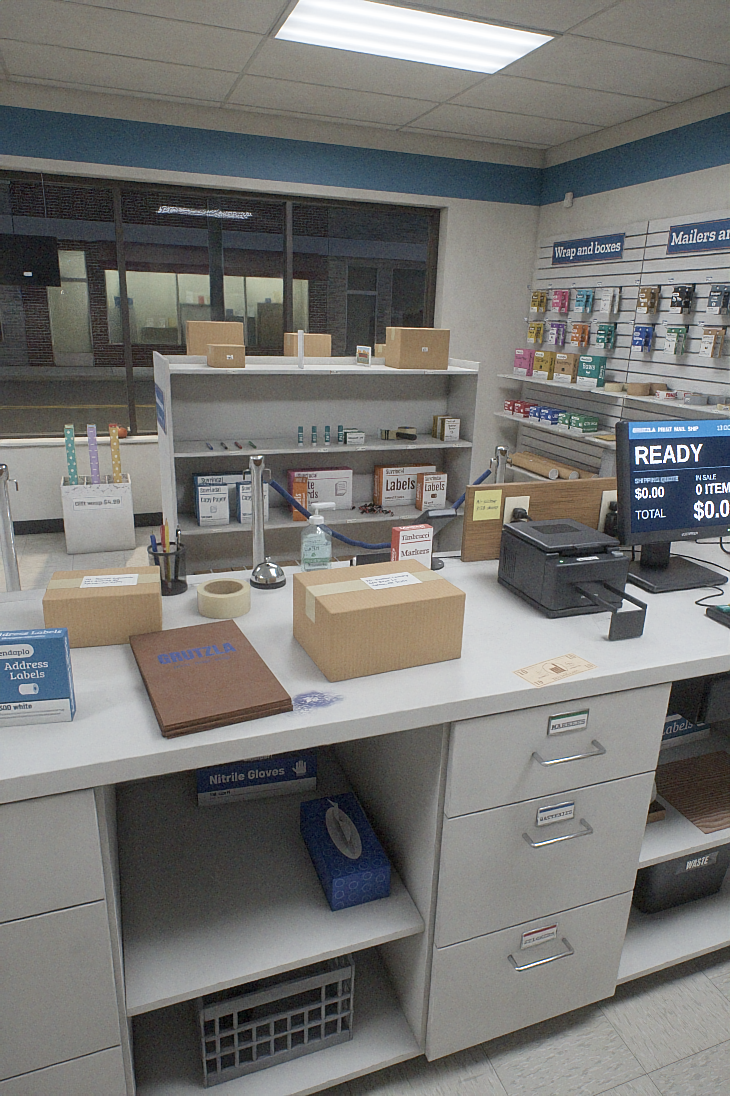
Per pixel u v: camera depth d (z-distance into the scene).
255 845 1.523
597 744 1.286
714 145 3.911
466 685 1.204
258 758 1.635
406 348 3.569
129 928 1.309
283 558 3.979
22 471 4.759
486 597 1.588
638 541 1.615
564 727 1.260
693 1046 1.560
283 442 3.634
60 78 4.031
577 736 1.282
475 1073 1.490
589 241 4.911
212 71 3.830
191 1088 1.341
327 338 3.772
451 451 4.035
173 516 3.357
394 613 1.208
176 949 1.269
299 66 3.709
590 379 4.757
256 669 1.187
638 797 1.392
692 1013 1.635
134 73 3.904
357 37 3.266
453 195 5.202
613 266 4.716
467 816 1.247
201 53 3.567
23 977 1.035
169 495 3.465
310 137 4.751
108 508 4.512
